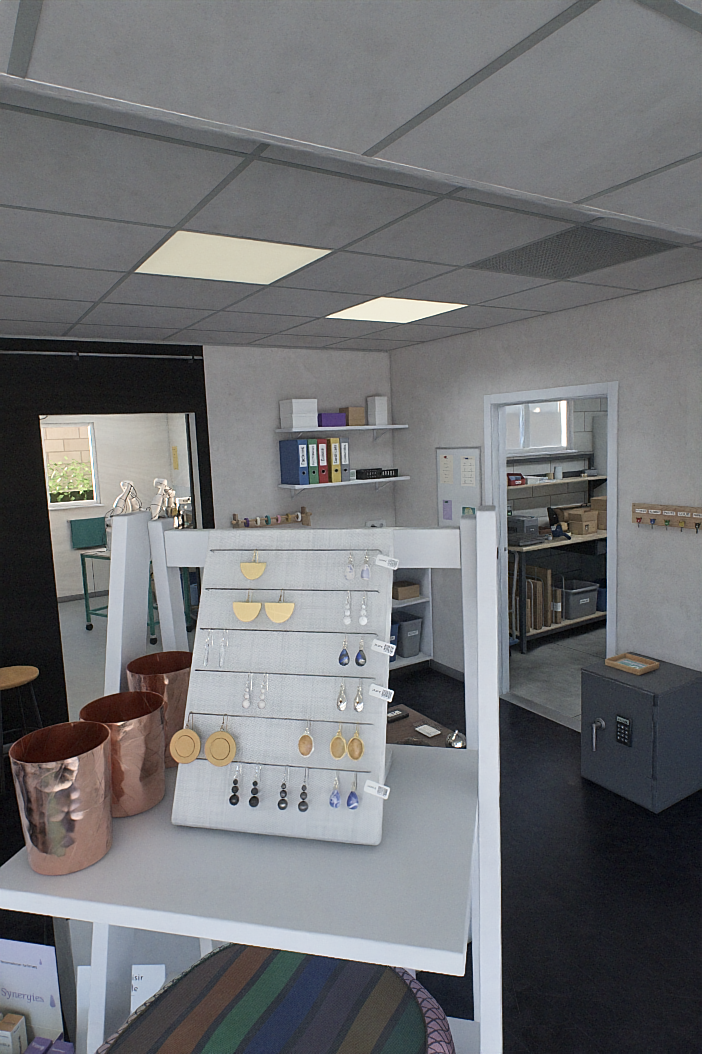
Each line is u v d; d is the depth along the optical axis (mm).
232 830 606
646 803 3163
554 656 5363
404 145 1222
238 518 4702
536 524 5836
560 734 3992
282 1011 682
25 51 883
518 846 2934
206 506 4568
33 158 1544
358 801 575
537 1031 2029
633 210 1646
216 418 4555
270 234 2187
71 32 850
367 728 604
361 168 1679
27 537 3983
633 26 887
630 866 2770
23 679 3599
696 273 3017
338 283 2922
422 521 5133
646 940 2369
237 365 4606
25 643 4024
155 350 4298
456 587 4865
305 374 4894
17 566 3966
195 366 4448
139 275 2644
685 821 3068
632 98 1082
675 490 3336
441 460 4850
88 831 567
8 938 2507
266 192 1816
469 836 593
